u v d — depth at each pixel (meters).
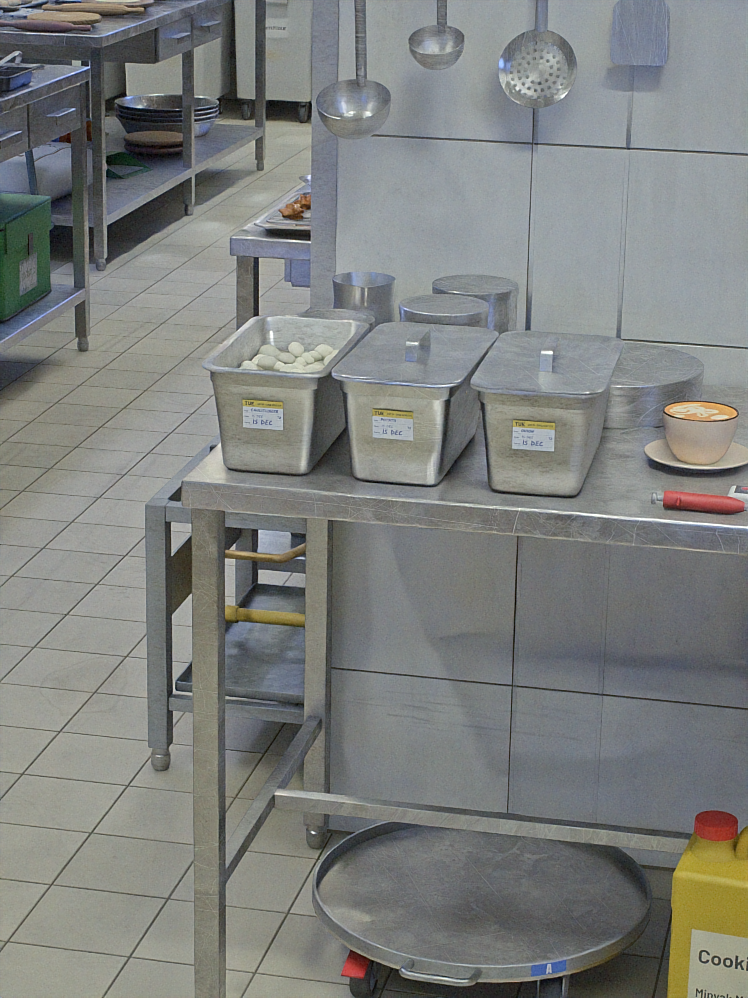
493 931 3.540
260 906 3.841
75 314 7.233
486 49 3.643
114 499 5.872
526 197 3.698
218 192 9.850
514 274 3.739
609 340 3.332
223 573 3.249
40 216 6.959
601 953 3.459
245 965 3.656
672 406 3.294
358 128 3.569
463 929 3.545
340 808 3.653
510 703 3.956
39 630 5.005
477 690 3.962
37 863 3.973
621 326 3.726
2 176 8.364
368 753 4.040
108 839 4.065
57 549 5.507
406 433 3.134
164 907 3.832
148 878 3.928
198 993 3.423
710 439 3.229
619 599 3.860
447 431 3.143
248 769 4.350
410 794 4.046
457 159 3.704
